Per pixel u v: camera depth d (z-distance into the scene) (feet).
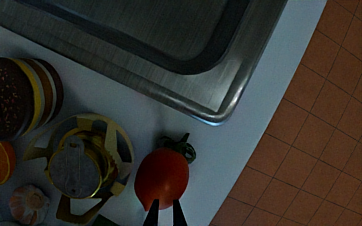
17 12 0.856
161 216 1.020
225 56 0.899
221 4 1.383
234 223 4.360
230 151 0.970
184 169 0.821
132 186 0.994
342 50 3.817
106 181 0.902
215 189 0.999
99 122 0.946
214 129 0.954
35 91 0.717
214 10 1.390
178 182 0.790
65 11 1.316
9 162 0.863
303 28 0.888
